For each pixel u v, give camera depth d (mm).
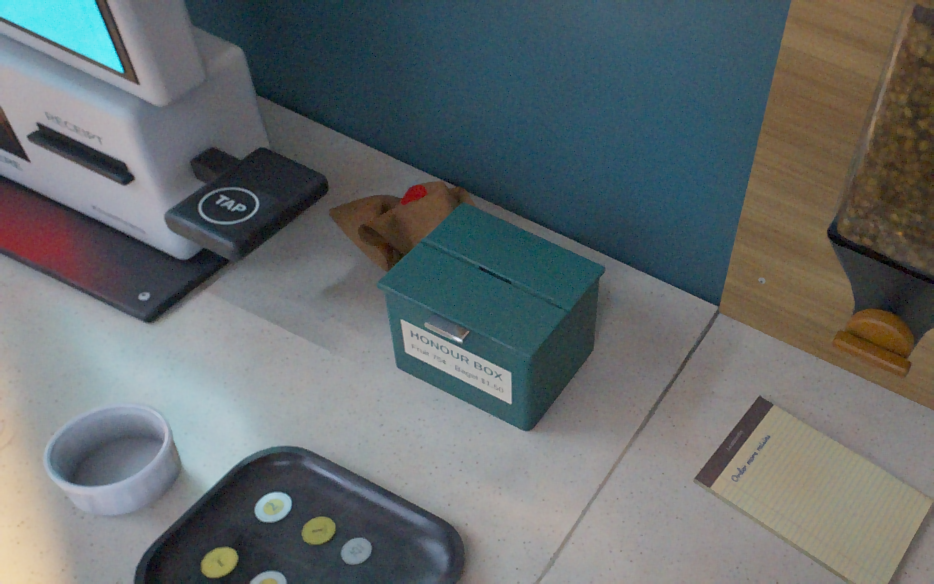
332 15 1092
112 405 876
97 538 849
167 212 921
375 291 1056
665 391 1019
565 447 957
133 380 951
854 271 725
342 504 886
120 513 861
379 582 844
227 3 1160
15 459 888
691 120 954
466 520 894
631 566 884
